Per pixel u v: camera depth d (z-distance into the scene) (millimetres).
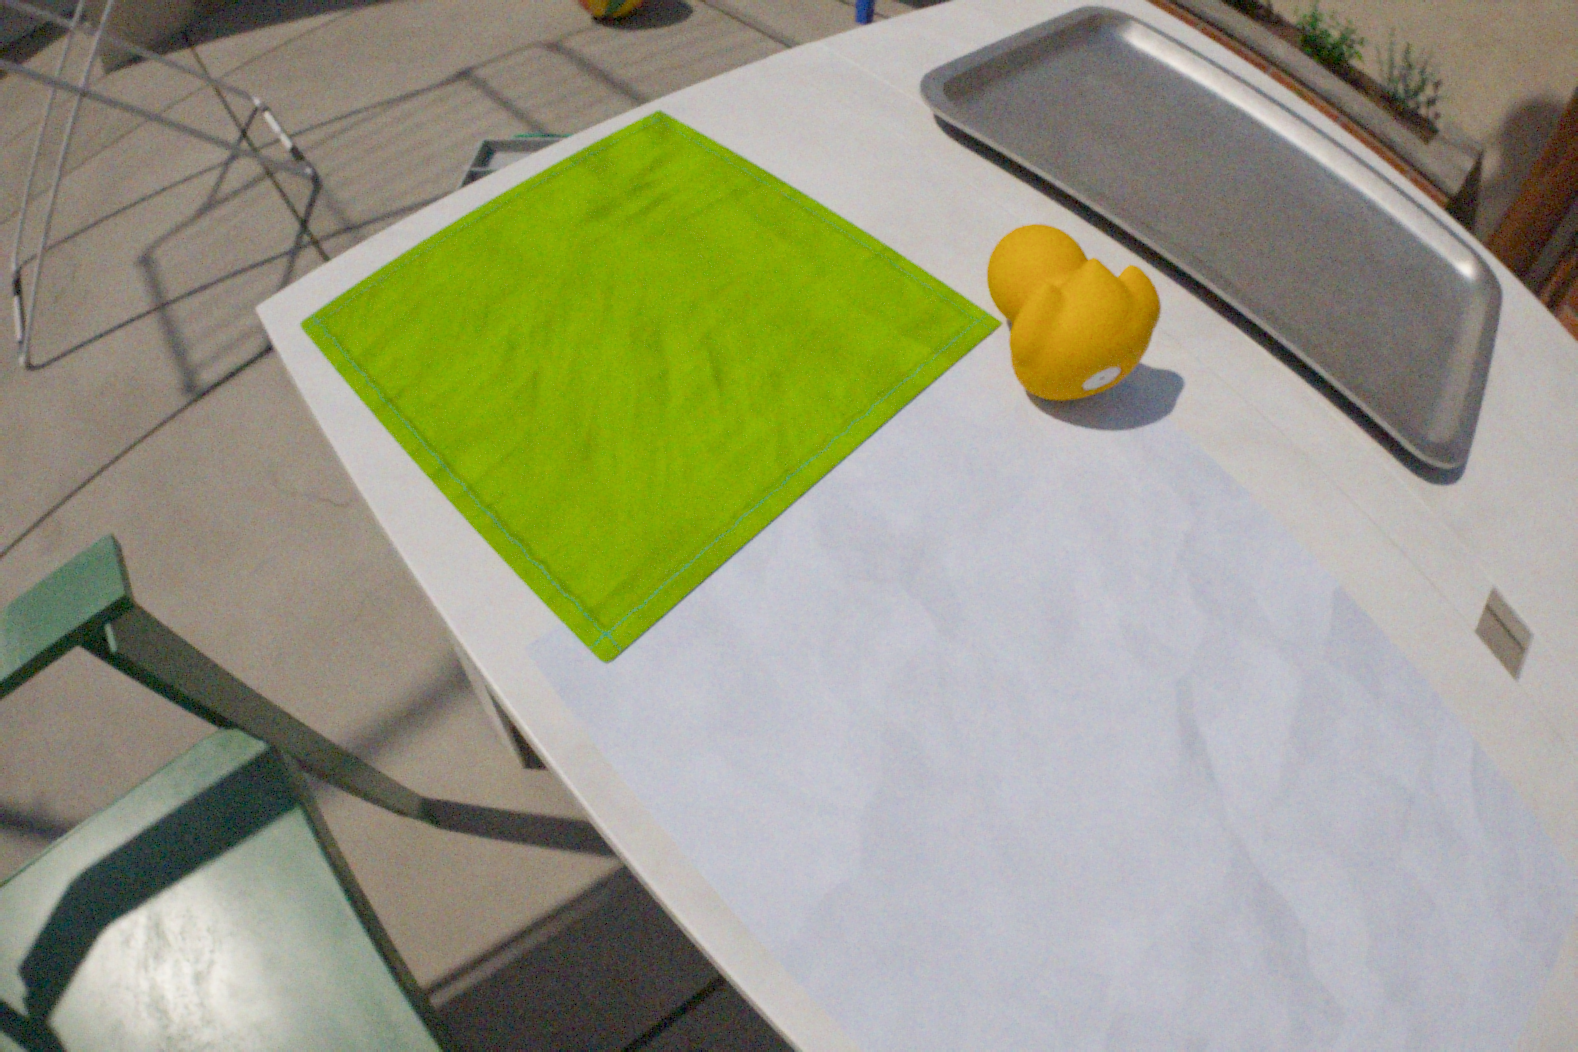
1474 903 298
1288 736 342
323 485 1193
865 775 327
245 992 463
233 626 1067
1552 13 1191
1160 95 604
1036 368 389
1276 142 594
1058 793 327
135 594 1072
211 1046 435
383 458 384
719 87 552
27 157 1681
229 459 1204
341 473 1206
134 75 1872
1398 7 1565
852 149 523
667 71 1789
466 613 349
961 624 362
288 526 1154
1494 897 299
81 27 1202
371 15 1958
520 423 397
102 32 968
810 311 444
